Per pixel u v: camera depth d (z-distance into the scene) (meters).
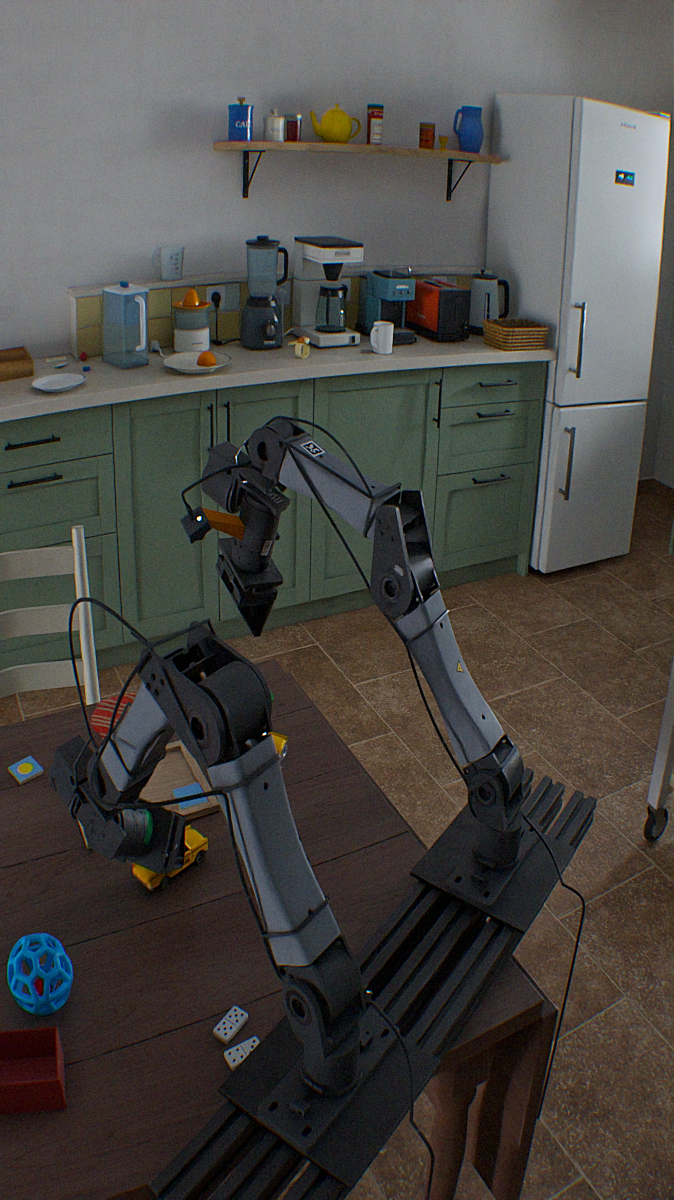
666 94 4.397
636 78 4.261
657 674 3.480
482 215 4.089
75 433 2.901
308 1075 0.924
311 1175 0.847
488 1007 1.104
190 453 3.154
